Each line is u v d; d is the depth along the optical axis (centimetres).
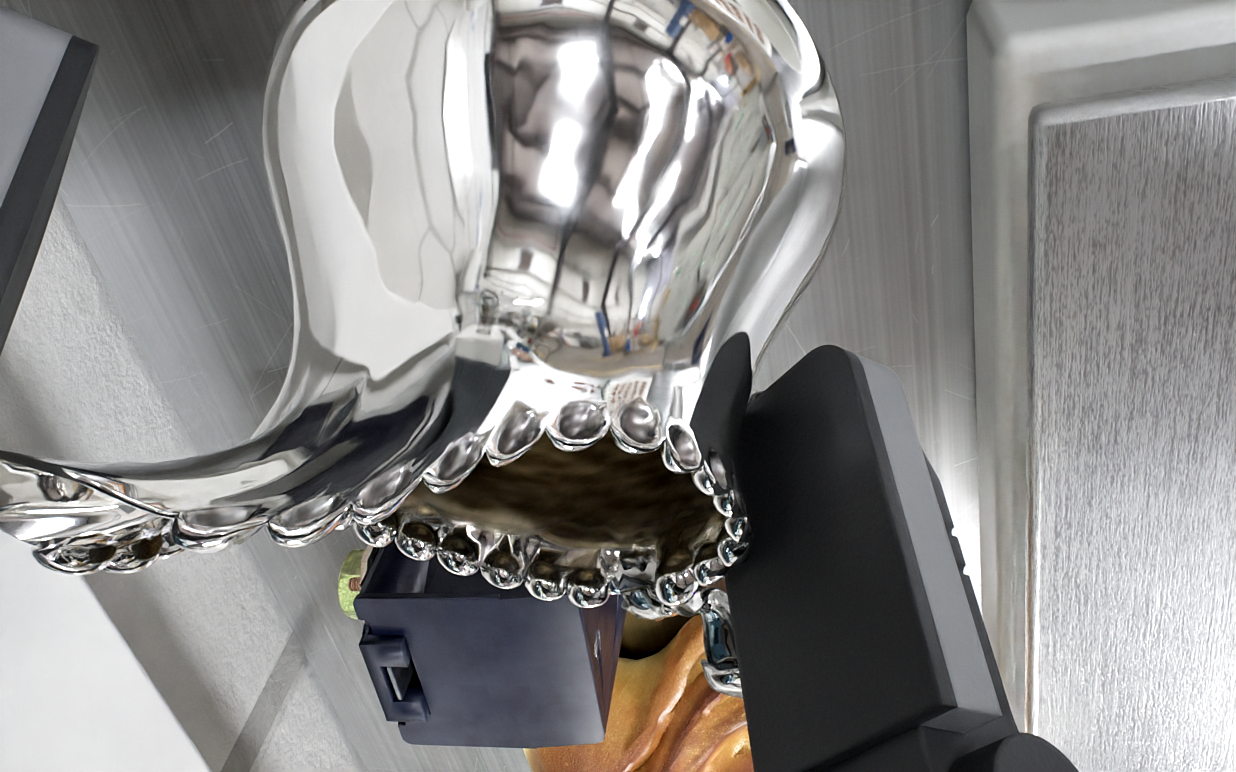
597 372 8.3
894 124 27.7
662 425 8.4
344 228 9.0
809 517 9.6
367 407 8.0
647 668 38.9
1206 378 23.2
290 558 40.3
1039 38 21.3
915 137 27.9
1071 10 22.0
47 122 6.2
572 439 7.9
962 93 27.1
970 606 9.4
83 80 6.5
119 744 25.9
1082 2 22.3
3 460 6.1
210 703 38.0
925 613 8.3
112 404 34.5
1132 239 21.6
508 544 12.0
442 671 28.3
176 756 27.9
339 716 45.6
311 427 7.9
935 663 8.0
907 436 9.6
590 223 8.6
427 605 26.9
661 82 8.7
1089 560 26.6
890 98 27.4
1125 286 22.2
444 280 8.4
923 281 30.2
